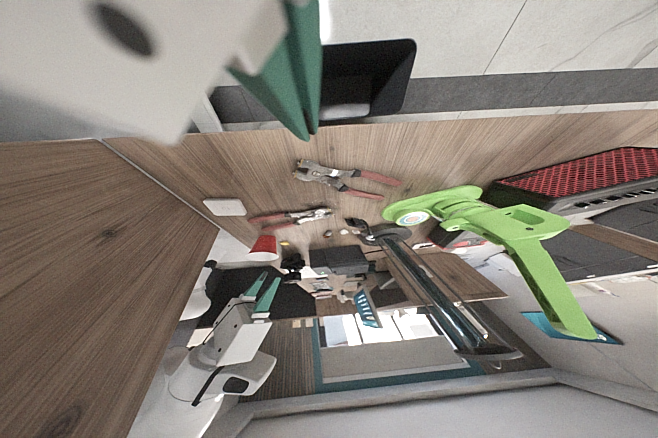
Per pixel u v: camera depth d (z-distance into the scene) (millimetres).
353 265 514
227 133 219
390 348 3212
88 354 132
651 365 1887
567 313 171
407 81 448
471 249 2573
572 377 2419
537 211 274
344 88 612
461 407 2158
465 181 346
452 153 279
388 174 309
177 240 270
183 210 315
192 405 195
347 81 594
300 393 2692
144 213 232
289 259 632
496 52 562
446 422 1907
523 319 3104
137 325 171
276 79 55
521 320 3143
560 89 679
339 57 436
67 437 110
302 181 306
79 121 258
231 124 690
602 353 2222
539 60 590
